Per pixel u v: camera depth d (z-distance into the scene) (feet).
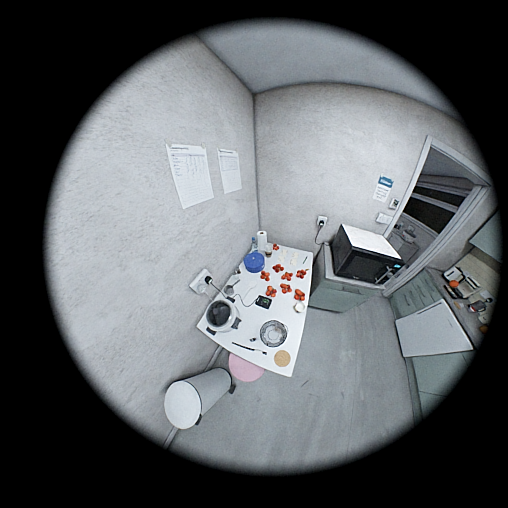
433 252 1.561
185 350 1.281
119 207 0.408
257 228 3.967
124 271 0.524
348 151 1.581
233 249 2.763
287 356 1.301
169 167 0.768
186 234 1.346
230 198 2.135
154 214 0.802
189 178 1.097
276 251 3.665
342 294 2.613
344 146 1.544
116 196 0.353
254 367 1.576
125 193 0.426
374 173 1.603
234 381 1.804
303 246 3.984
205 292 1.771
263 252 3.621
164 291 1.044
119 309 0.412
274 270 2.994
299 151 2.023
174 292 1.217
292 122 1.552
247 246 3.521
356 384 1.357
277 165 2.453
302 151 1.999
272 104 1.309
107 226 0.332
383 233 2.360
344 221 2.768
